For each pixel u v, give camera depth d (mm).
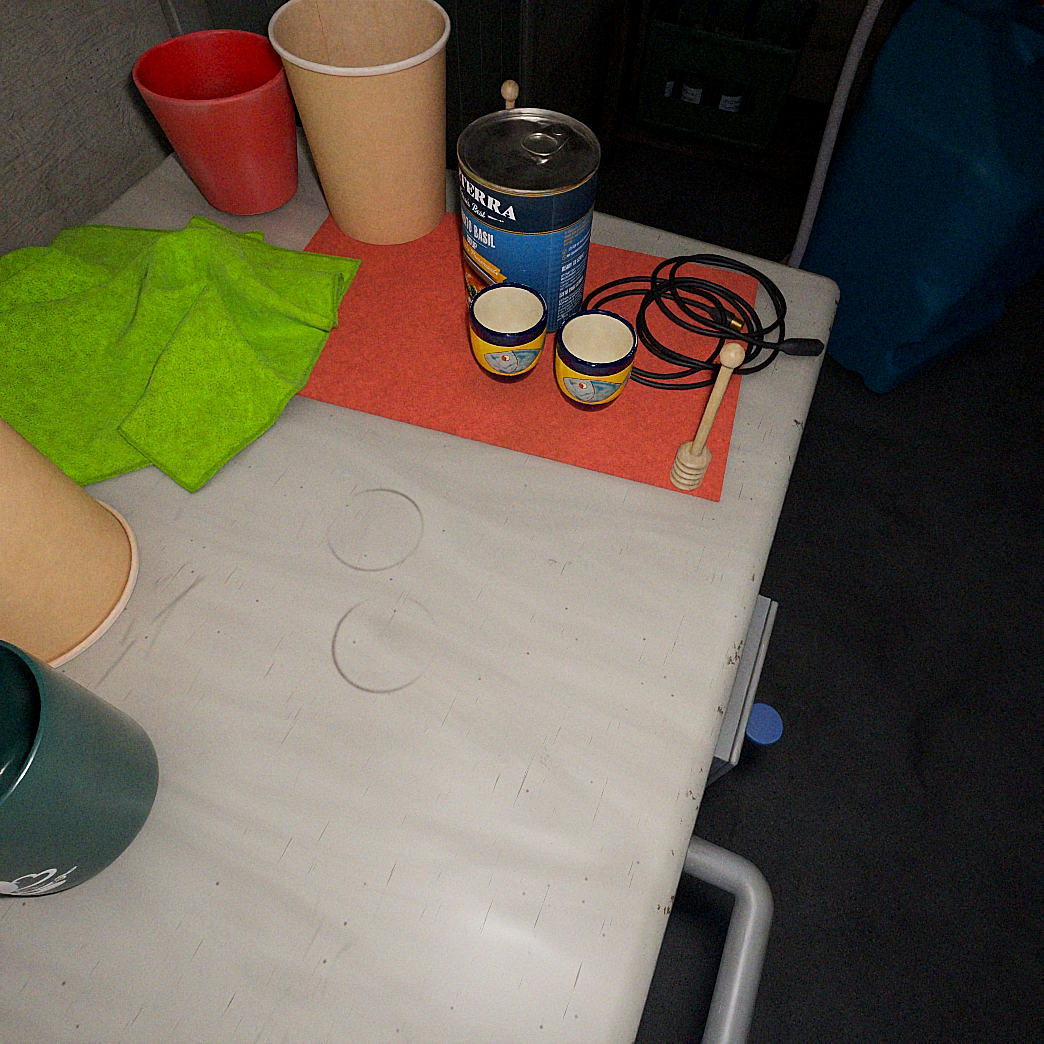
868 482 1507
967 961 1046
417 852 321
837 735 1218
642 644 377
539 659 371
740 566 404
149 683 358
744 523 419
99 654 366
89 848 286
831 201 1500
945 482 1512
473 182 404
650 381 465
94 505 372
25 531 312
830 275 1585
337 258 525
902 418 1605
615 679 366
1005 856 1124
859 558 1407
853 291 1552
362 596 387
